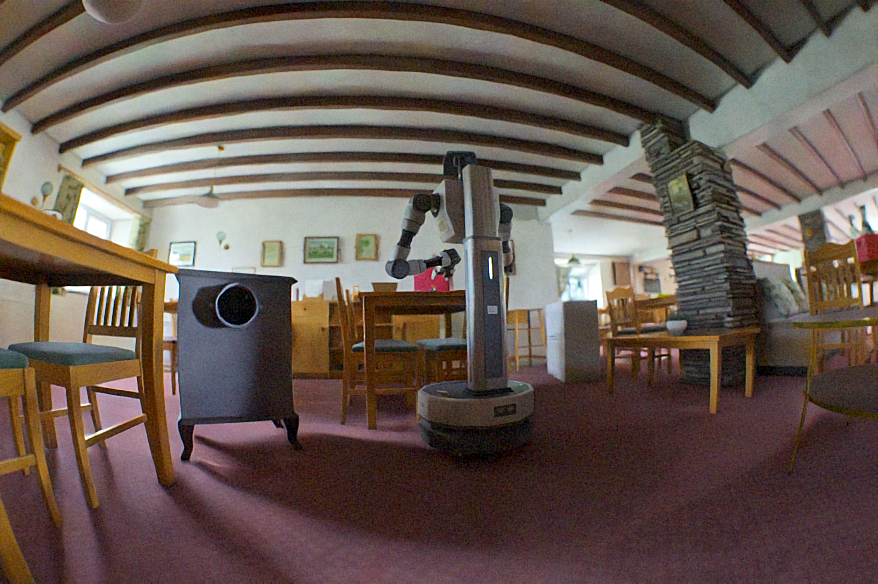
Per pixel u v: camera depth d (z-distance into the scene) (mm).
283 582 460
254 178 3298
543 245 4586
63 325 1989
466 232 1434
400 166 3454
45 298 713
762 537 338
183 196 3537
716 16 1033
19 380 335
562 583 453
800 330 1363
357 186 3912
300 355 3419
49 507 312
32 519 267
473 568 546
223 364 1155
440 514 796
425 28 1602
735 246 1801
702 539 439
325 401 2342
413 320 3672
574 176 3496
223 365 1155
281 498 835
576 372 2786
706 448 897
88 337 857
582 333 2819
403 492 940
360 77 2026
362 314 3738
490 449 1180
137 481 702
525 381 3065
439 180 3664
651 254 6719
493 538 659
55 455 611
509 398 1223
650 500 685
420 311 2897
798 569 188
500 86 2150
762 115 1384
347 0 1335
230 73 1636
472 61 1898
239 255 3851
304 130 2554
